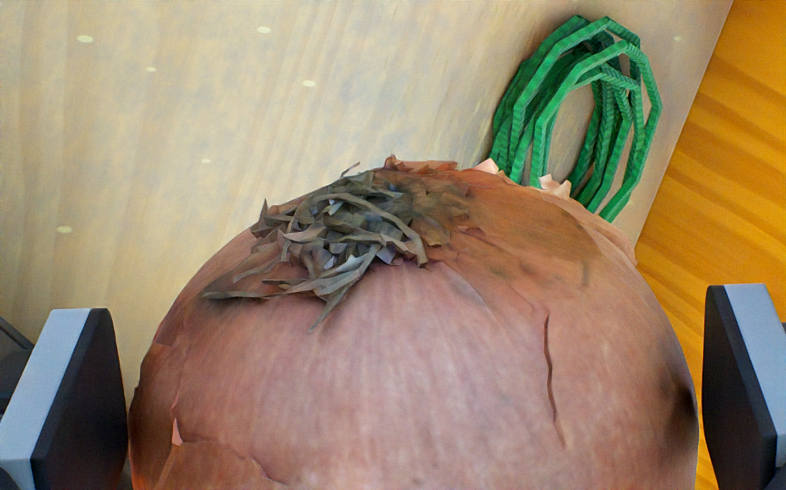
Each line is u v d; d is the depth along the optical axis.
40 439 0.168
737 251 0.528
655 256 0.554
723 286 0.191
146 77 0.403
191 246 0.437
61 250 0.411
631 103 0.498
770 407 0.166
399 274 0.186
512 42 0.477
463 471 0.176
